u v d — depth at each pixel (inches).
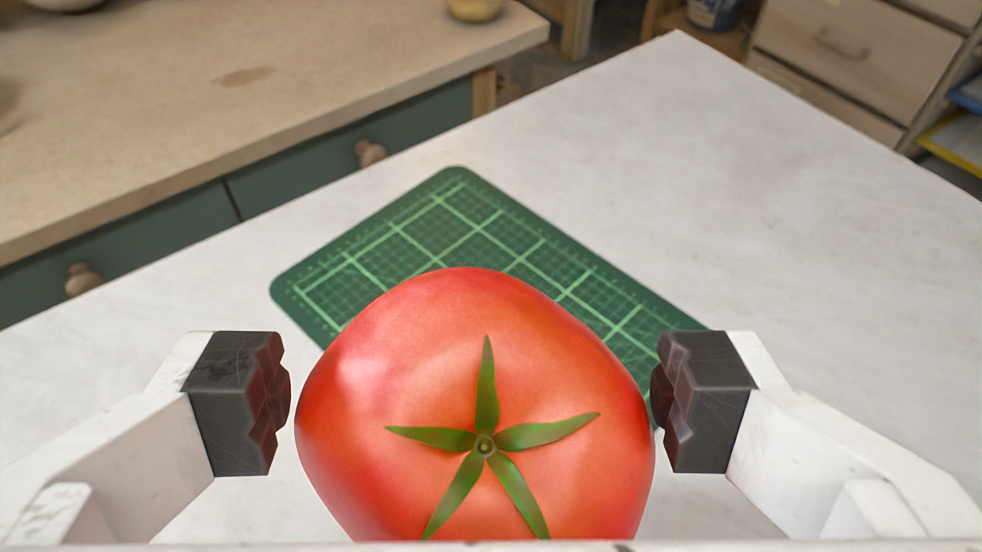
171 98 27.76
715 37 84.99
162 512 3.51
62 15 32.33
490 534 3.52
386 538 3.62
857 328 18.82
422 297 3.95
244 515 15.39
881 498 2.80
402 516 3.55
